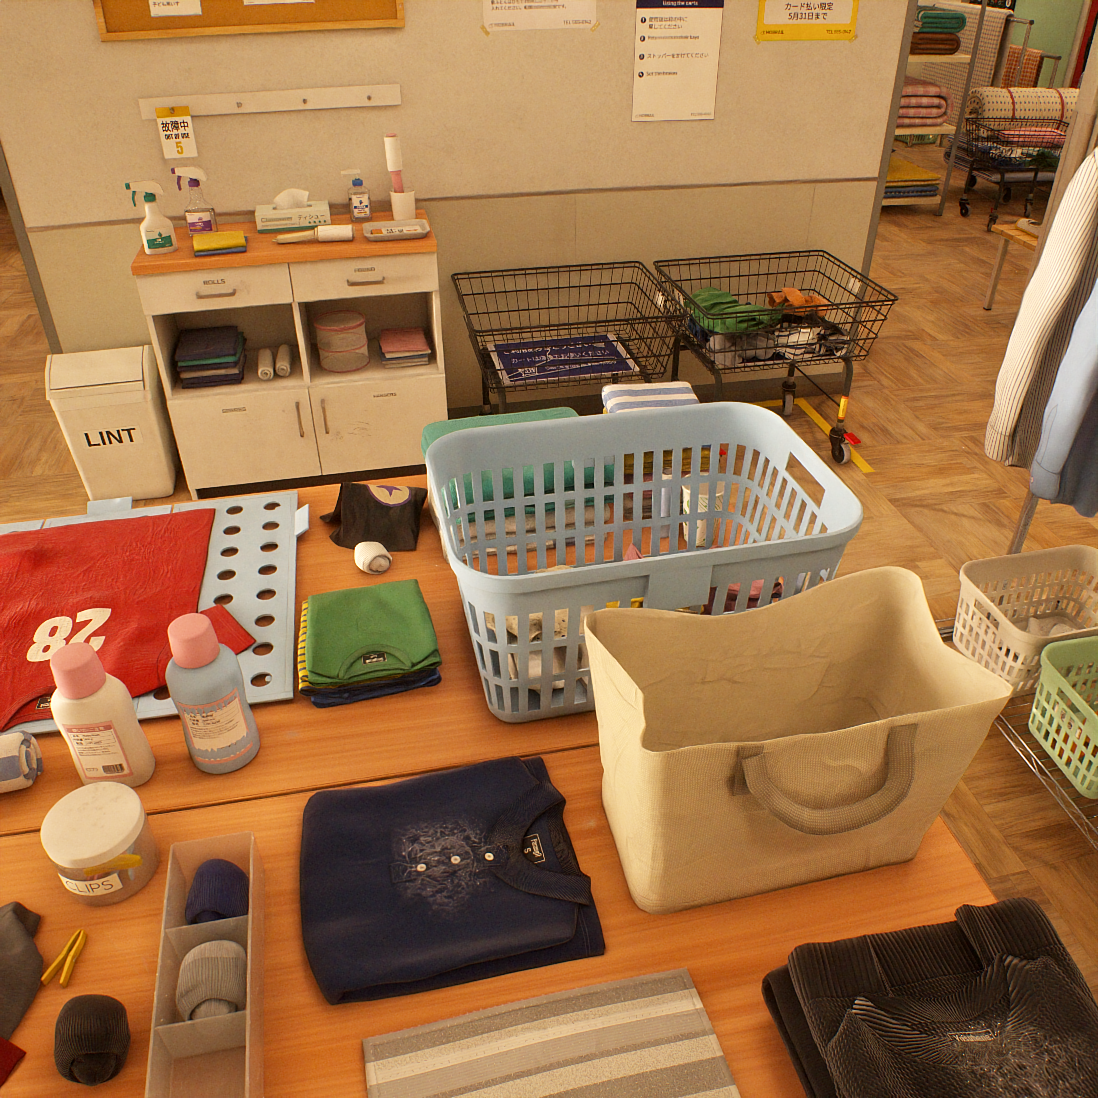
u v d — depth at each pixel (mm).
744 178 3250
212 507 1656
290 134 2854
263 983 929
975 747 927
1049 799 2091
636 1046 870
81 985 922
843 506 1201
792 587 1170
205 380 2921
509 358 3159
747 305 3076
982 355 4220
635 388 1687
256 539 1572
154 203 2616
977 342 4349
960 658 950
